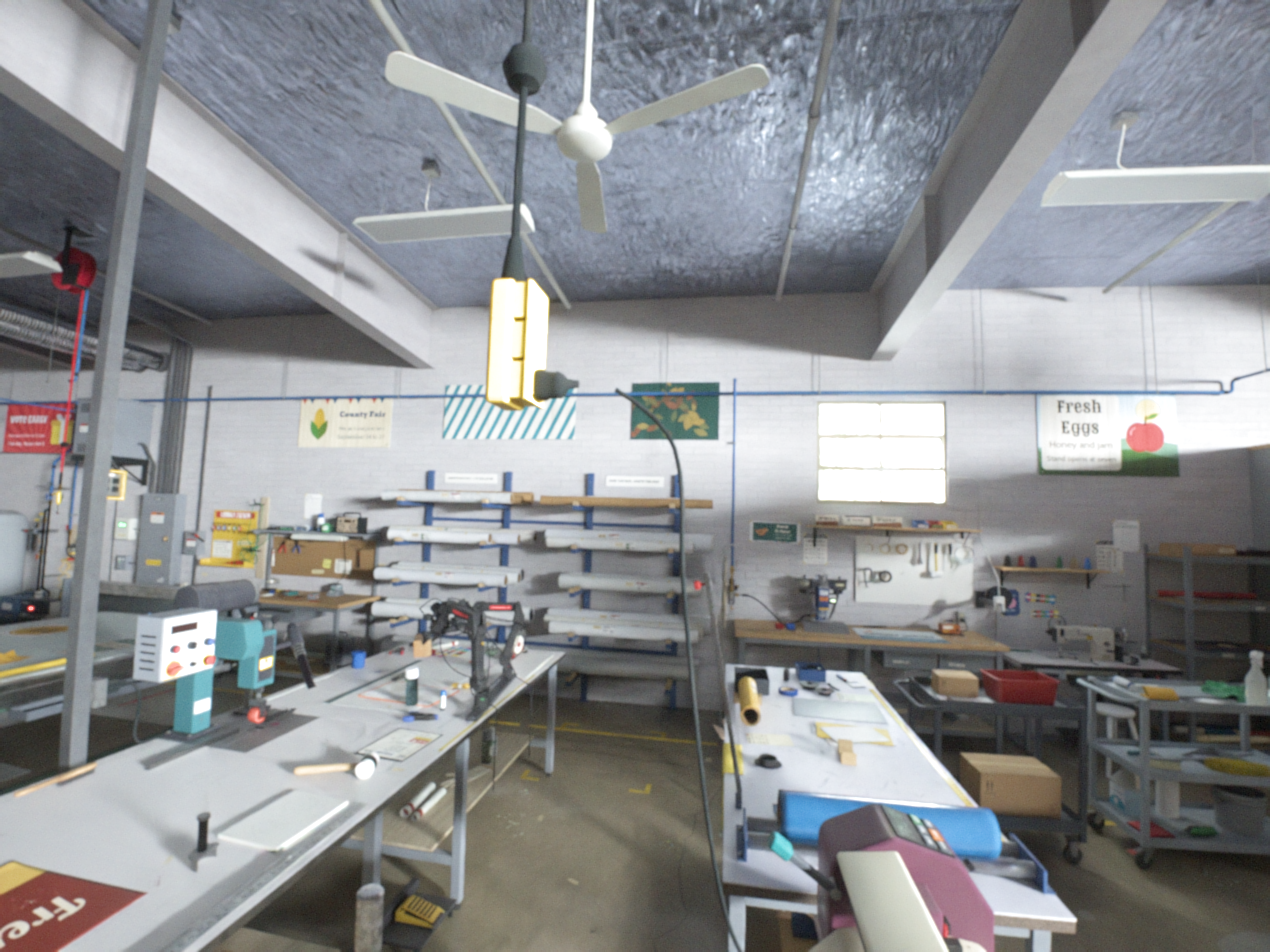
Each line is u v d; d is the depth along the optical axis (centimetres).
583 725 495.0
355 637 617.4
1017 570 507.9
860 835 122.7
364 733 246.0
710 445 567.3
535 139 363.2
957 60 288.2
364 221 377.5
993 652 447.3
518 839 315.4
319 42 293.2
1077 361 513.8
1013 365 523.6
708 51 292.2
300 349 662.3
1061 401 512.3
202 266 550.1
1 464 733.9
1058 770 418.1
